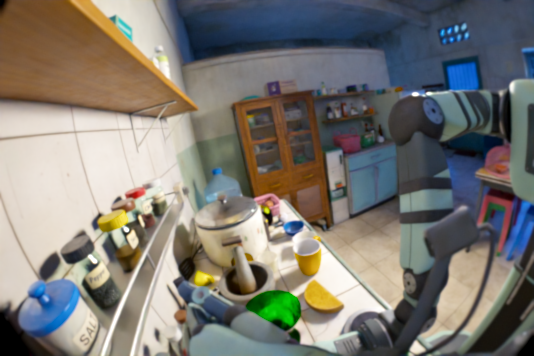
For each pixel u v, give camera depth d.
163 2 1.165
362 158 2.110
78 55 0.129
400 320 0.188
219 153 2.188
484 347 0.239
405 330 0.055
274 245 0.802
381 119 2.427
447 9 2.539
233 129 2.190
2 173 0.089
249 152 1.787
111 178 0.370
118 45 0.154
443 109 0.230
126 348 0.110
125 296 0.151
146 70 0.256
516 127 0.193
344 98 2.497
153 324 0.311
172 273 0.548
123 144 0.464
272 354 0.065
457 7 2.292
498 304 0.267
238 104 1.697
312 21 3.737
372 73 2.567
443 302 0.832
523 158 0.181
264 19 3.363
